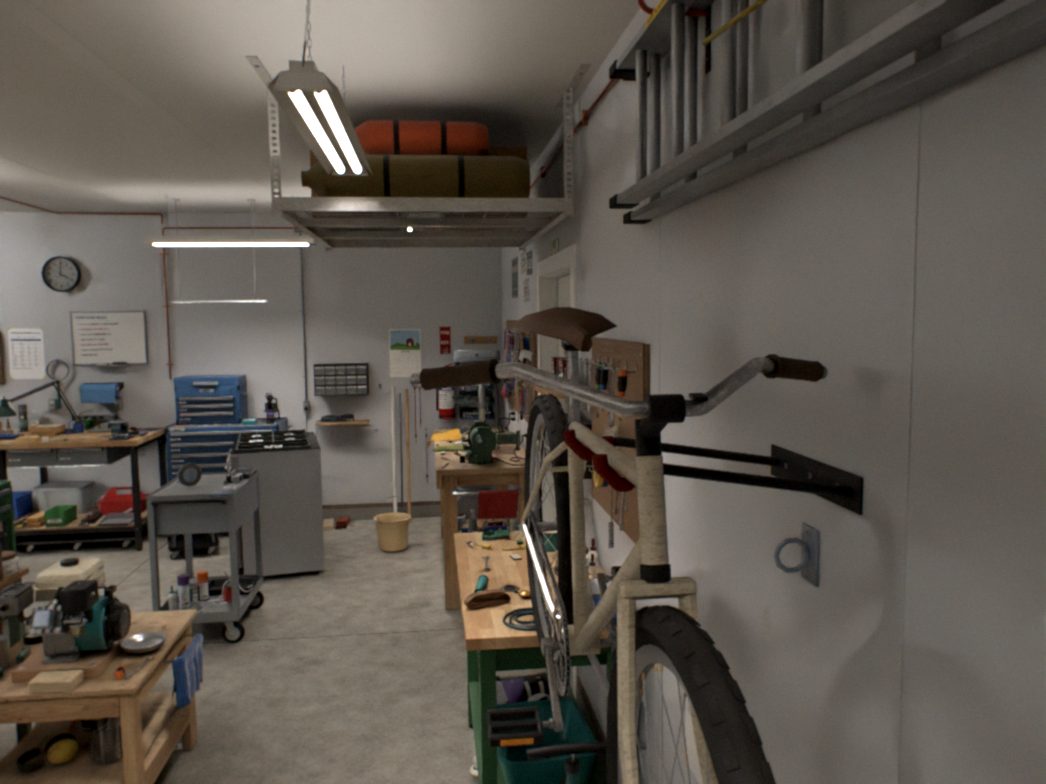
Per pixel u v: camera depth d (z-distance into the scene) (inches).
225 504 175.39
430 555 243.94
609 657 100.18
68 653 113.12
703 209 75.62
